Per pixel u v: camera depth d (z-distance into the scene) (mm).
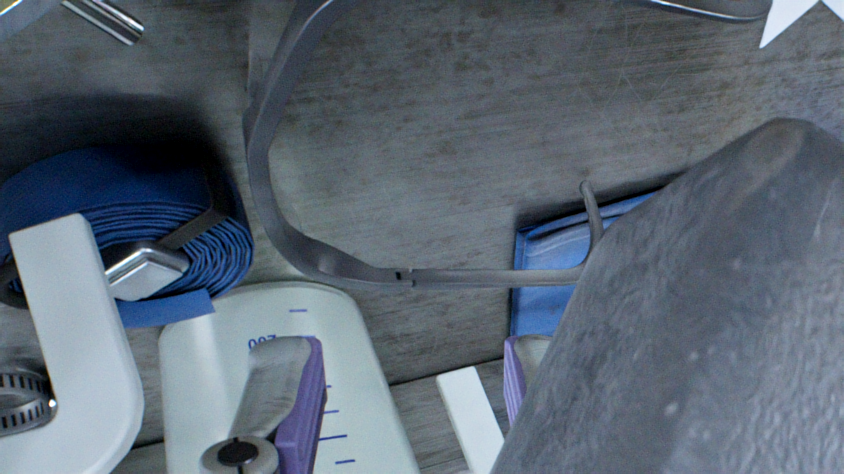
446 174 399
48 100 284
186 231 324
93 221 304
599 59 368
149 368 449
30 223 298
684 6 279
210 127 320
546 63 358
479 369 598
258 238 388
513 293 524
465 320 536
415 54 326
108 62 279
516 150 403
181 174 319
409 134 365
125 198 303
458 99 357
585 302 51
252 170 285
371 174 379
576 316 51
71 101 287
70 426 260
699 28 375
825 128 494
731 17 290
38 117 288
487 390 594
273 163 349
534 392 52
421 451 565
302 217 387
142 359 439
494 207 438
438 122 365
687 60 392
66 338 269
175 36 280
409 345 538
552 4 330
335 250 358
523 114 382
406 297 484
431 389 583
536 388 52
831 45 424
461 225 441
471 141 384
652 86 399
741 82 423
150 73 289
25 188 302
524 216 456
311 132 342
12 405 431
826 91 459
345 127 347
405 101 346
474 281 390
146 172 310
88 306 273
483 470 462
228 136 327
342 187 379
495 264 489
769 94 441
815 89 454
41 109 286
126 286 331
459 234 448
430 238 441
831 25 409
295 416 159
